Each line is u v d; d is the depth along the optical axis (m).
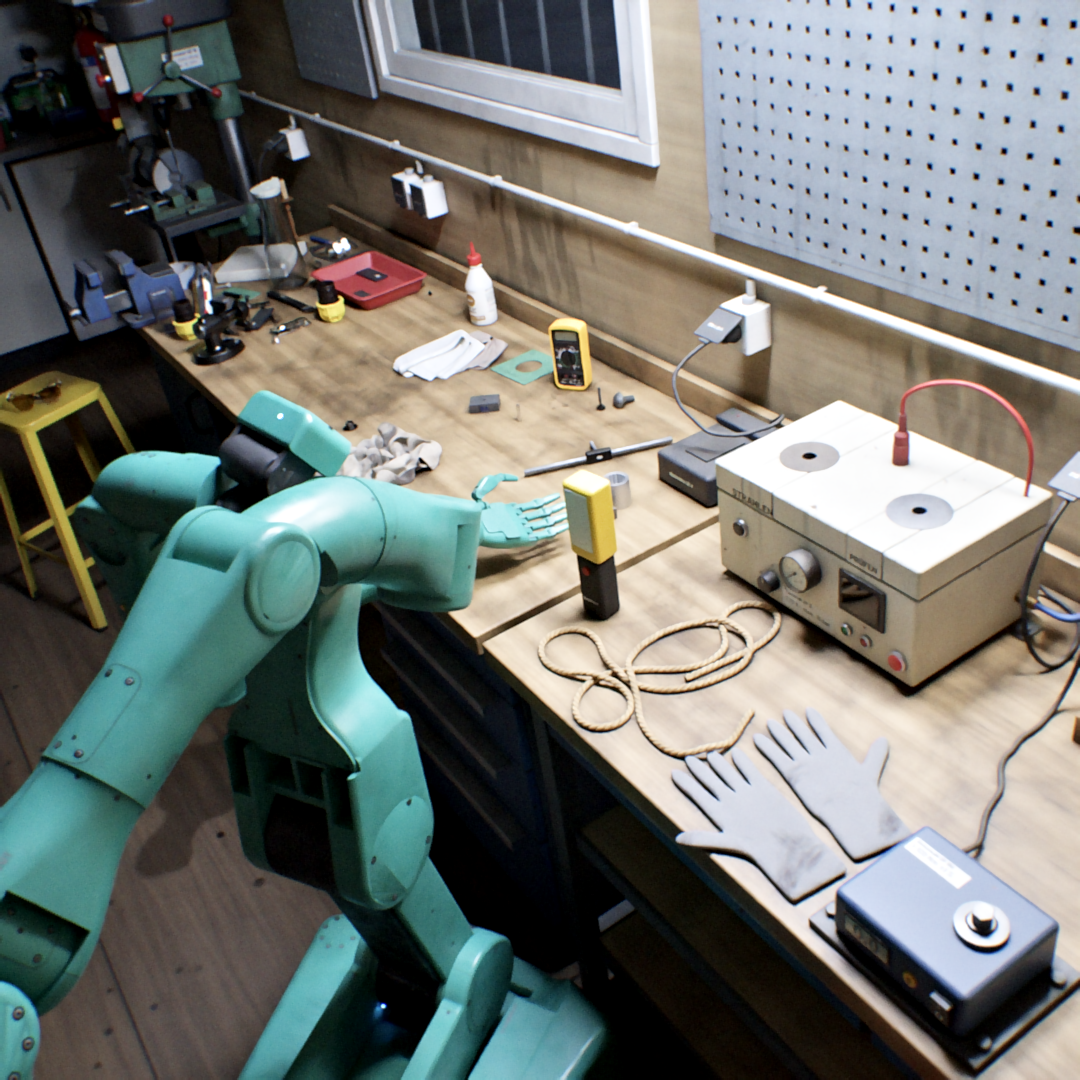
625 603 1.740
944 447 1.611
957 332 1.631
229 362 2.690
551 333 2.291
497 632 1.744
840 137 1.643
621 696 1.571
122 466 1.308
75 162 4.920
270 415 1.223
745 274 1.935
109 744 0.777
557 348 2.307
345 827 1.346
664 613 1.708
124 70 3.278
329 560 0.926
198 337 2.686
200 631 0.817
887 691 1.513
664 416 2.207
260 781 1.405
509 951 1.766
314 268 3.150
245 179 3.602
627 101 2.050
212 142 4.193
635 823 1.919
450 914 1.647
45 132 4.949
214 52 3.374
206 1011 2.278
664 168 2.038
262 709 1.347
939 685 1.510
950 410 1.703
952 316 1.627
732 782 1.402
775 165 1.776
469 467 2.141
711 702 1.539
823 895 1.264
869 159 1.615
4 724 3.101
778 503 1.572
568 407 2.288
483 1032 1.730
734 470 1.633
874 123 1.581
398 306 2.843
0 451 4.497
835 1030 1.572
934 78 1.490
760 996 1.629
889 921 1.139
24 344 5.103
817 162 1.700
